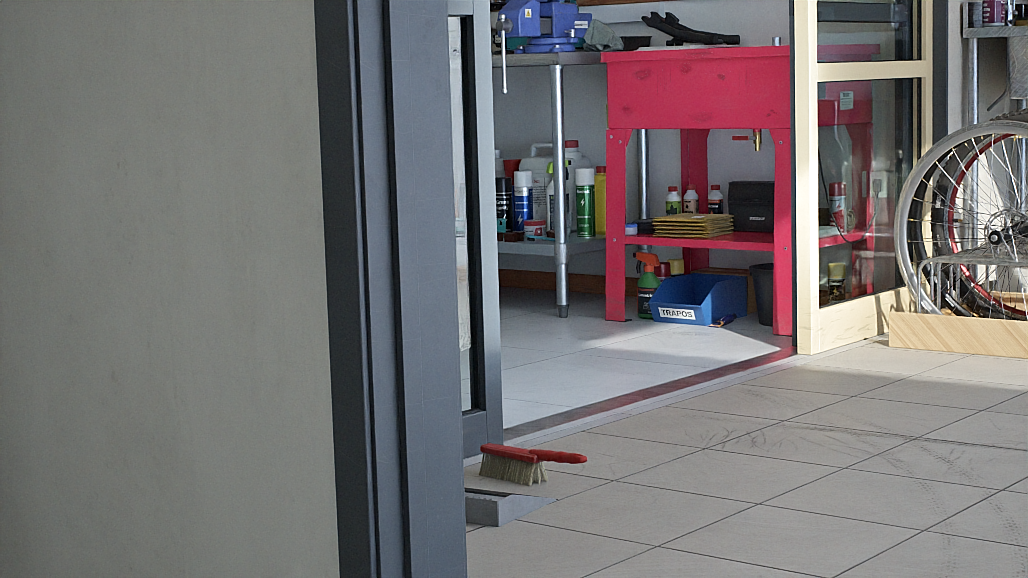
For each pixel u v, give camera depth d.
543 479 3.297
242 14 2.015
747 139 5.114
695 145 5.687
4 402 2.437
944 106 5.112
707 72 5.069
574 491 3.211
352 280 1.933
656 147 5.822
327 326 1.986
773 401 4.015
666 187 5.816
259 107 2.016
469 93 3.477
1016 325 4.486
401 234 1.957
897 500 3.073
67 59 2.245
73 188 2.270
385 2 1.922
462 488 2.092
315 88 1.951
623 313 5.343
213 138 2.076
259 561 2.116
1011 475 3.232
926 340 4.659
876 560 2.707
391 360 1.970
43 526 2.412
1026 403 3.902
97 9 2.192
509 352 4.833
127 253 2.212
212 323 2.119
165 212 2.152
